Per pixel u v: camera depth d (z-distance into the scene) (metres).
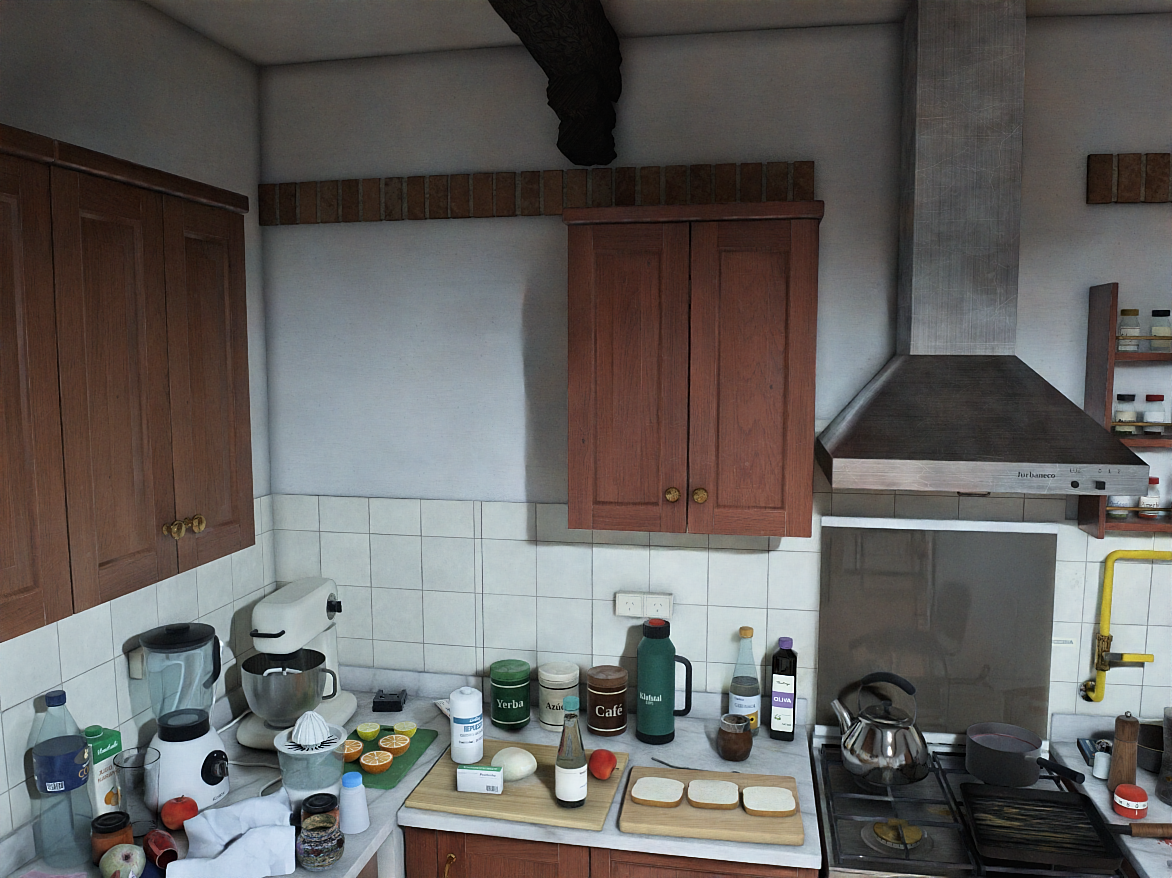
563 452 2.304
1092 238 2.009
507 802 1.824
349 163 2.338
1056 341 2.047
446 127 2.277
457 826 1.787
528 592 2.352
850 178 2.100
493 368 2.318
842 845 1.757
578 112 1.989
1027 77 2.001
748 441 1.885
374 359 2.379
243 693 2.316
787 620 2.227
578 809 1.796
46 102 1.641
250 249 2.349
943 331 1.898
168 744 1.782
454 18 2.035
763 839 1.690
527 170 2.248
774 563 2.219
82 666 1.758
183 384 1.566
